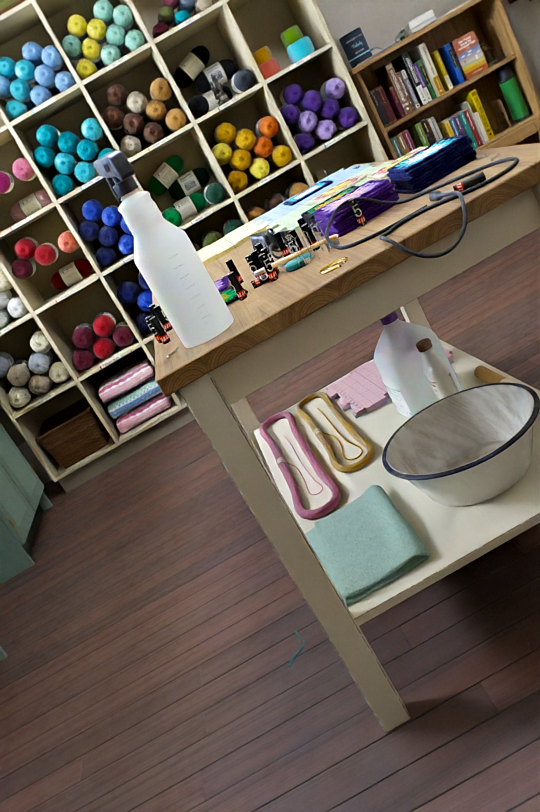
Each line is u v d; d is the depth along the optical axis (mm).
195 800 1448
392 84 3447
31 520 3136
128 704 1834
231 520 2437
